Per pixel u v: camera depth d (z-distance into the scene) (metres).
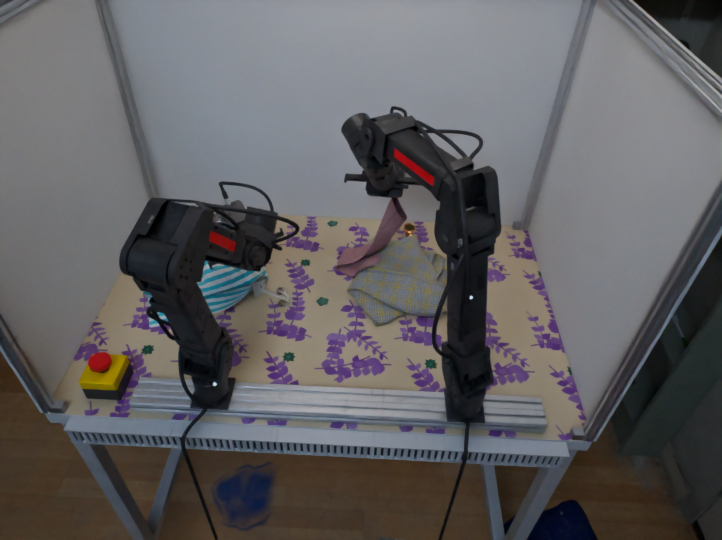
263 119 1.308
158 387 1.027
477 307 0.872
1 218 0.870
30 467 1.849
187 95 1.275
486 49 1.177
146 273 0.724
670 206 0.783
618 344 0.921
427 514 1.769
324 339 1.167
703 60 1.801
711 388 1.689
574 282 1.128
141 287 0.759
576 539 1.704
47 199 0.992
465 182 0.780
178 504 1.770
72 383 1.064
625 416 1.941
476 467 1.896
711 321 1.473
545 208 1.336
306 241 1.414
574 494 1.834
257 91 1.262
